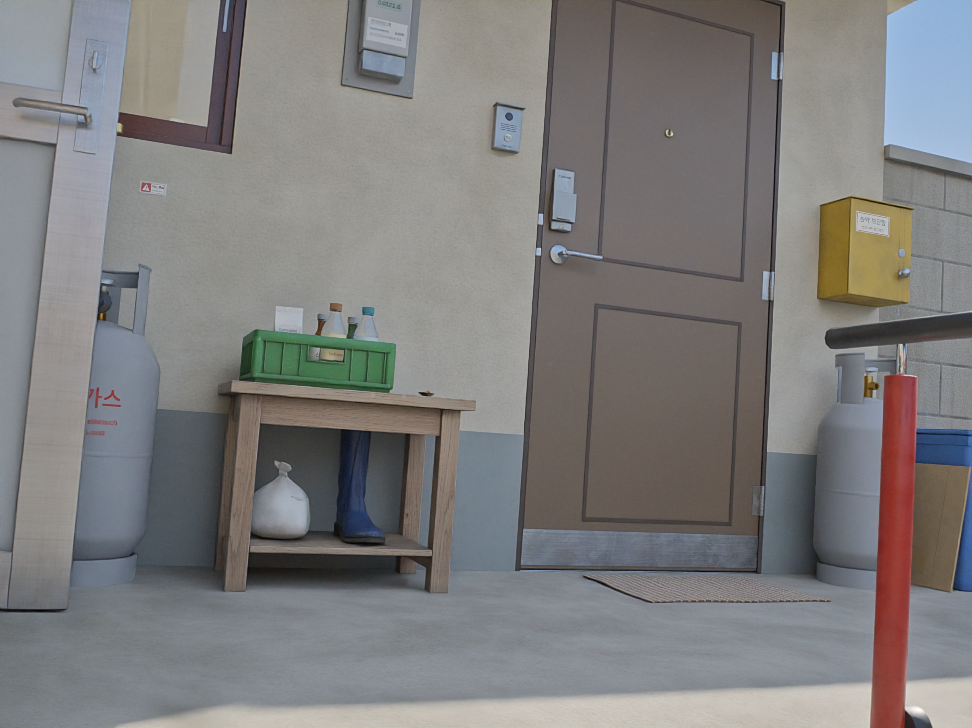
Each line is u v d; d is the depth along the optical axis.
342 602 2.126
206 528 2.493
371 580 2.457
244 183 2.579
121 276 2.355
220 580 2.293
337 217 2.669
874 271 3.174
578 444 2.908
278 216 2.608
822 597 2.691
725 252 3.143
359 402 2.298
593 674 1.629
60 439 1.814
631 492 2.967
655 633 2.021
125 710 1.250
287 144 2.627
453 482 2.361
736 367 3.134
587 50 2.991
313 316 2.630
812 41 3.326
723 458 3.099
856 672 1.771
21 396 1.808
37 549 1.789
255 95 2.602
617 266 2.990
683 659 1.790
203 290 2.525
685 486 3.040
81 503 2.067
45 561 1.793
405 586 2.402
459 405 2.347
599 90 2.999
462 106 2.825
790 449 3.199
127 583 2.161
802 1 3.319
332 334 2.313
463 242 2.804
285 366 2.246
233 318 2.550
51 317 1.819
